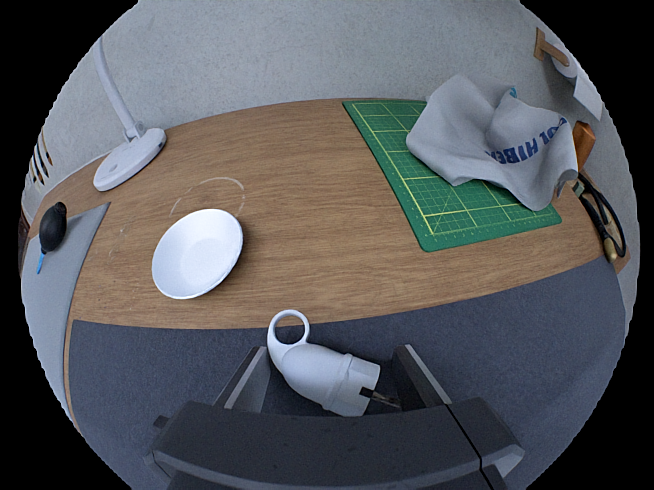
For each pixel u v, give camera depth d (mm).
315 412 112
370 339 136
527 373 111
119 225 203
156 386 114
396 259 171
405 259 171
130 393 107
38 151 139
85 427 68
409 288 158
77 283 159
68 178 314
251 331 140
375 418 51
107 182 232
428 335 135
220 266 166
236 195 215
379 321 142
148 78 259
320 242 181
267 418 51
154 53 224
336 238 183
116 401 100
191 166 252
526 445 78
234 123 312
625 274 236
